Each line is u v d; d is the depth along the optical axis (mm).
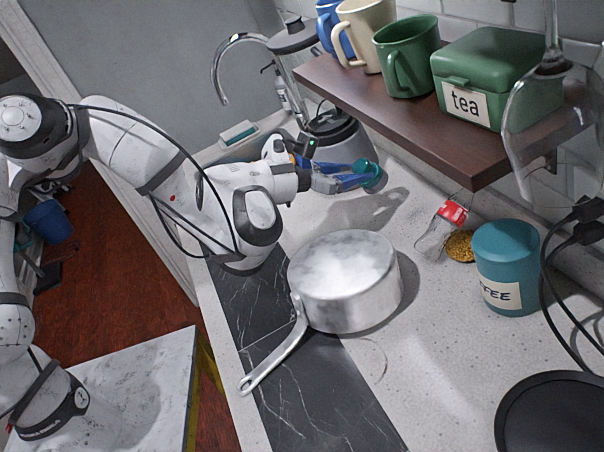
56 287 3156
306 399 763
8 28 1657
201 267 1147
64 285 3139
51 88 1786
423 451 640
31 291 3197
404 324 810
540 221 770
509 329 734
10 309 704
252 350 884
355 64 741
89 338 2608
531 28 589
